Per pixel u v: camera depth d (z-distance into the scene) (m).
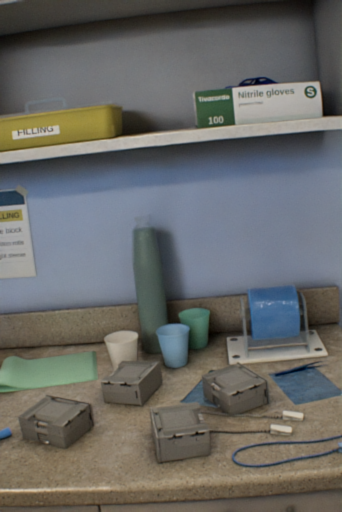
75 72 1.290
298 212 1.350
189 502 0.867
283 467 0.843
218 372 1.088
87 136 1.063
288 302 1.212
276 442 0.908
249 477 0.833
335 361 1.180
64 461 0.922
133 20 1.256
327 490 0.833
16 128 1.060
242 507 0.865
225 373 1.079
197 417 0.940
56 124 1.057
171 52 1.269
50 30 1.270
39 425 0.977
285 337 1.317
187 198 1.357
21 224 1.392
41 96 1.307
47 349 1.423
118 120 1.176
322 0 1.124
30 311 1.439
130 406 1.089
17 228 1.395
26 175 1.365
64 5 1.056
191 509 0.870
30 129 1.061
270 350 1.255
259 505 0.862
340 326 1.411
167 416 0.943
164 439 0.882
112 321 1.417
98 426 1.026
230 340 1.336
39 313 1.423
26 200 1.379
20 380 1.239
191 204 1.360
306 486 0.826
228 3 1.211
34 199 1.378
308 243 1.367
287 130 1.000
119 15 1.225
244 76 1.272
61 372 1.273
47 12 1.098
